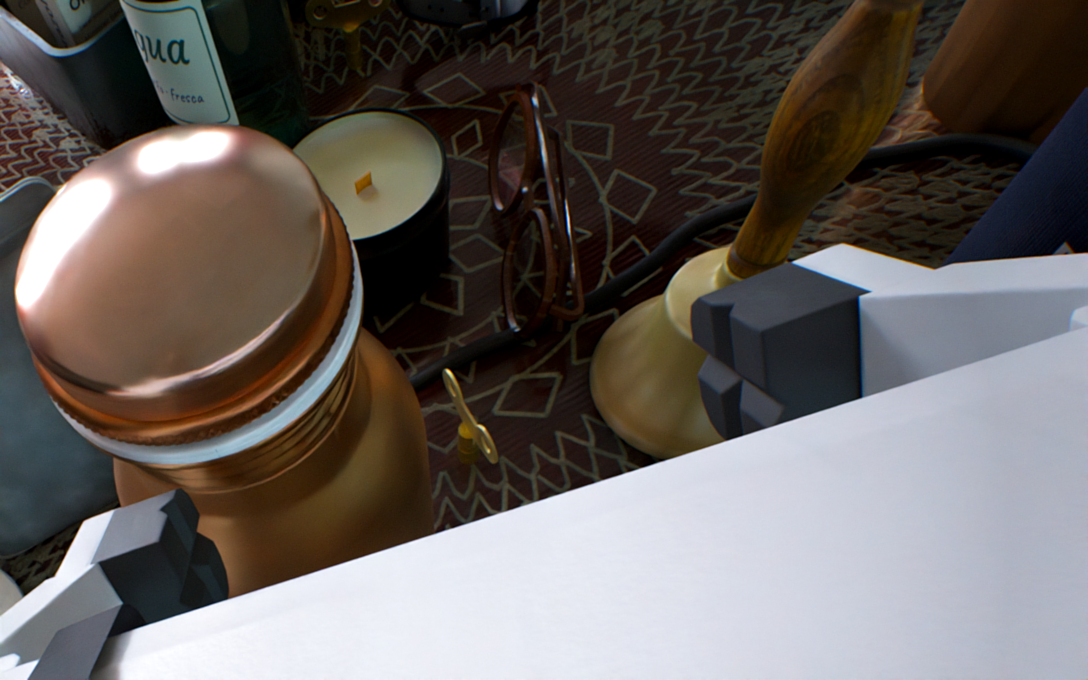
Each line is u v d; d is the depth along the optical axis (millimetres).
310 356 114
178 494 103
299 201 111
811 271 79
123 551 93
